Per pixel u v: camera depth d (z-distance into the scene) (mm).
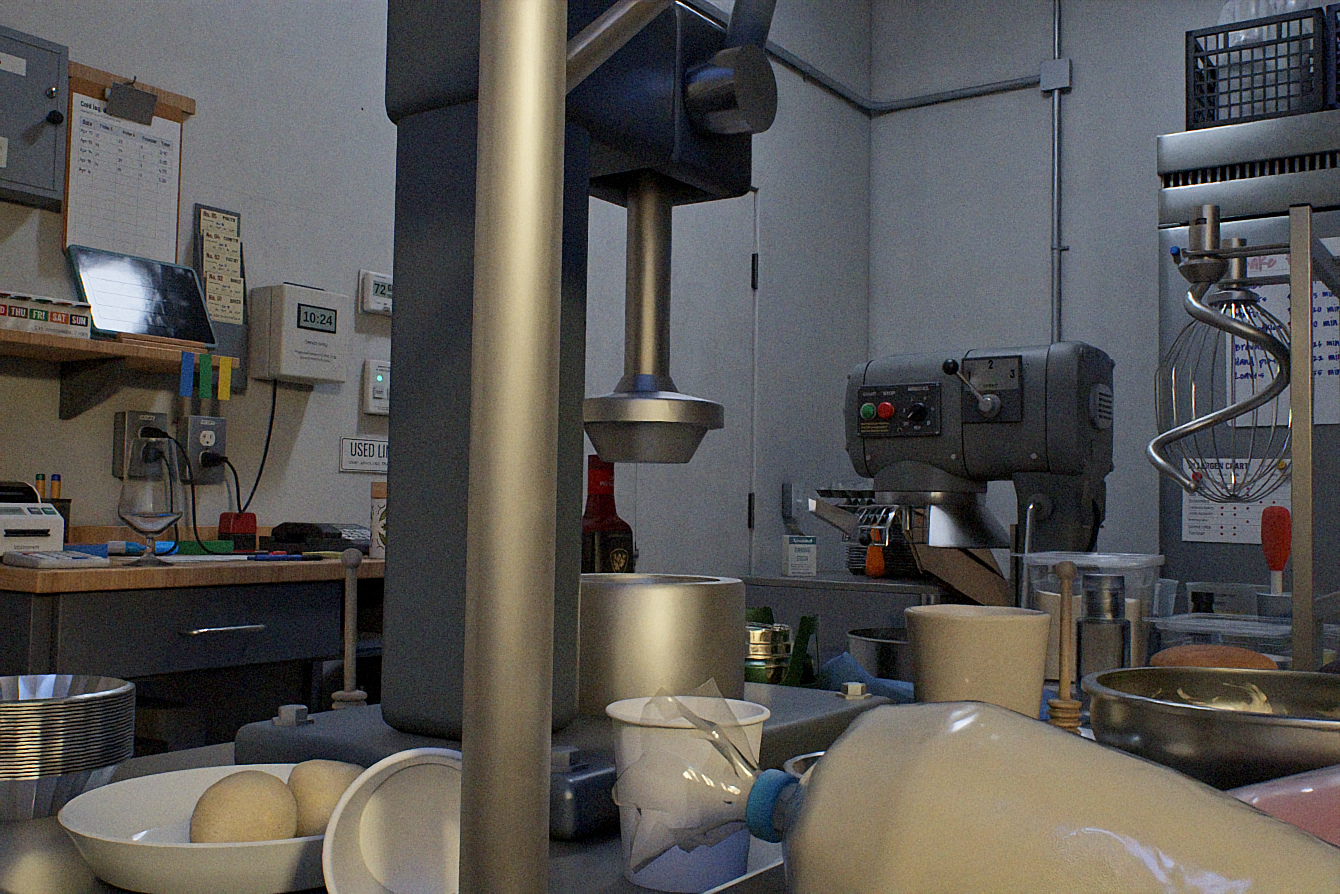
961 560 3552
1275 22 3317
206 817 448
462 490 597
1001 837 287
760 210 4263
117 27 2371
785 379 4415
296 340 2569
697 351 3964
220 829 446
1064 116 4559
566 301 628
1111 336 4426
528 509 347
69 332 2090
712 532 4020
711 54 706
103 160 2317
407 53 628
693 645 692
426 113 624
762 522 4247
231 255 2551
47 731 539
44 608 1758
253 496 2605
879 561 3702
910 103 4871
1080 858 280
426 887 442
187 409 2482
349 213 2823
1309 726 452
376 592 2585
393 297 632
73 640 1773
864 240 4937
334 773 488
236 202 2581
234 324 2521
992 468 2879
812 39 4610
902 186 4905
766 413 4306
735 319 4150
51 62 2189
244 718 2580
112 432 2352
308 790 481
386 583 624
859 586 3497
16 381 2207
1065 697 771
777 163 4390
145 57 2418
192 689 2483
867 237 4959
